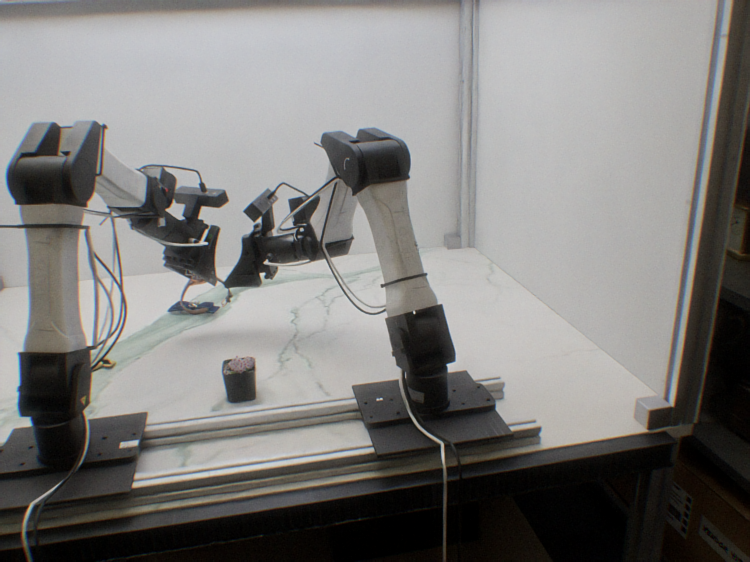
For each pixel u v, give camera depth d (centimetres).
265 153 167.1
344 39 161.5
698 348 91.6
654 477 99.8
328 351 123.9
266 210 117.9
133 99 156.2
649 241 102.8
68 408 84.4
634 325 109.4
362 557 151.5
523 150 145.5
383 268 94.9
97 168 91.1
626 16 102.3
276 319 139.6
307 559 152.7
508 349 122.1
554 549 184.0
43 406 85.1
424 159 176.4
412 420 92.7
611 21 106.5
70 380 82.8
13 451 87.2
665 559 165.5
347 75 164.7
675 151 94.2
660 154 97.7
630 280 109.2
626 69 103.9
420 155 175.7
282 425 98.7
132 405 107.1
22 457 85.8
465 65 166.0
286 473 86.4
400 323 91.8
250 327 136.0
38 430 82.6
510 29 145.3
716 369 154.2
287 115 165.0
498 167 160.7
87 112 155.0
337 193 101.3
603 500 203.0
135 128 158.5
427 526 152.3
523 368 114.8
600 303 119.6
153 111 158.1
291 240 121.3
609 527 191.6
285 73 161.4
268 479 85.6
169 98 157.8
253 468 84.8
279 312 143.2
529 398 105.0
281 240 121.8
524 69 140.5
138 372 118.2
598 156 115.0
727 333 159.8
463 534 155.5
